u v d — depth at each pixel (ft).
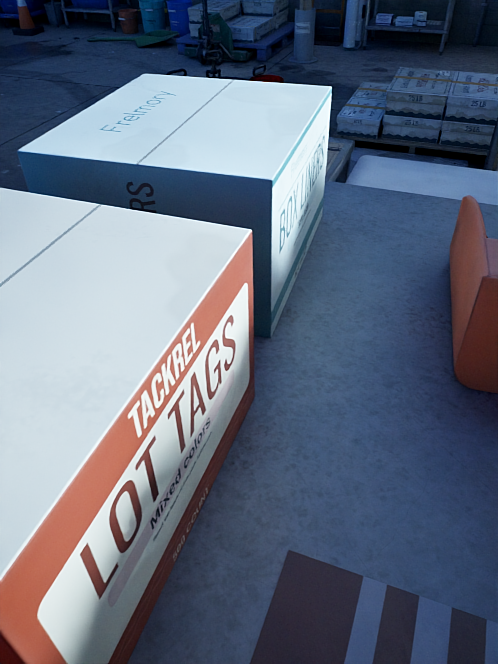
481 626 0.881
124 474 0.695
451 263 1.583
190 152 1.284
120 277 0.876
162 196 1.268
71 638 0.651
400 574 0.953
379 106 11.469
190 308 0.809
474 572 0.953
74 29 22.451
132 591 0.805
